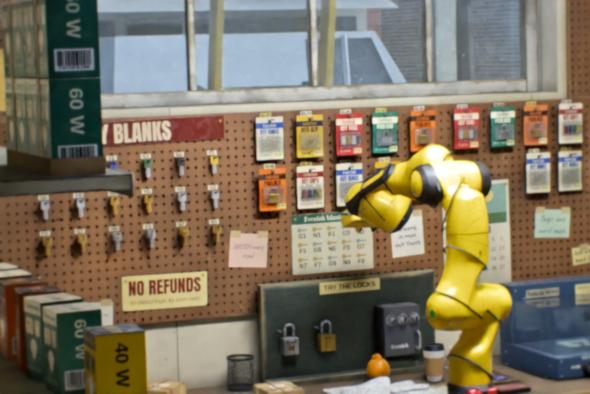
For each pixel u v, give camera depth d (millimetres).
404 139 4990
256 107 4805
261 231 4818
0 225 4508
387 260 4992
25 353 2414
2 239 4513
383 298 4935
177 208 4710
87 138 2004
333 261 4916
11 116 2197
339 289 4873
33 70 2055
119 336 2039
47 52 1978
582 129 5236
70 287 4600
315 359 4859
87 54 1996
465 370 4107
